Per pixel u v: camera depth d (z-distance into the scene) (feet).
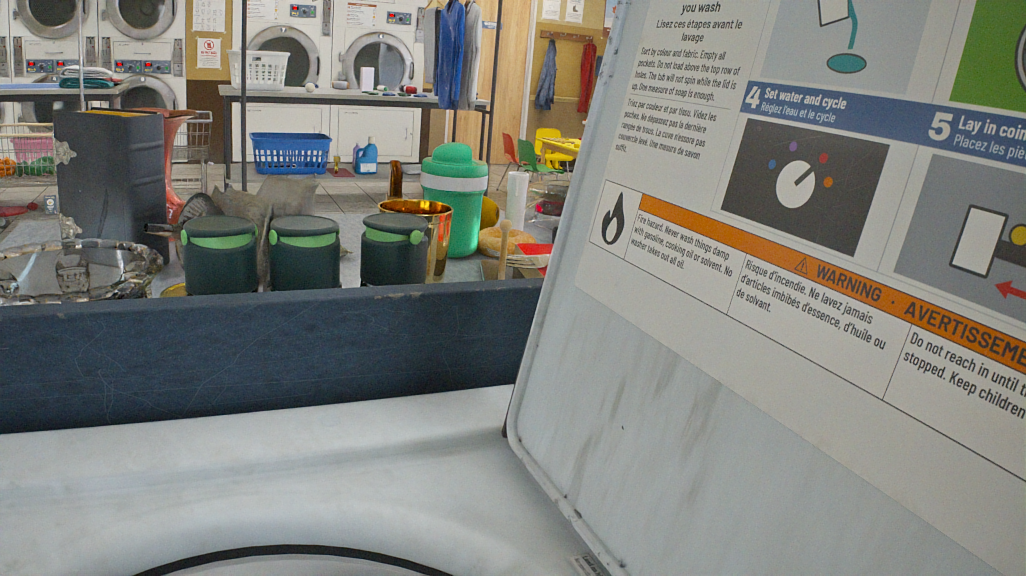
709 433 1.016
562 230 1.447
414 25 23.027
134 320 1.437
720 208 1.051
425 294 1.694
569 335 1.399
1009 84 0.659
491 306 1.777
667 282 1.144
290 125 22.480
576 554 1.243
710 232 1.065
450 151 2.840
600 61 25.812
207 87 21.100
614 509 1.196
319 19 21.770
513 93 25.478
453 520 1.318
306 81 22.111
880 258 0.790
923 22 0.759
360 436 1.495
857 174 0.831
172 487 1.315
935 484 0.690
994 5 0.676
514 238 3.051
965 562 0.644
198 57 20.704
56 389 1.412
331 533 1.323
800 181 0.914
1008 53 0.660
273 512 1.305
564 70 25.701
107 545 1.146
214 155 21.818
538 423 1.466
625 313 1.238
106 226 2.408
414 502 1.371
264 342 1.570
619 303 1.258
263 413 1.548
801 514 0.846
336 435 1.490
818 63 0.902
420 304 1.696
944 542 0.670
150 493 1.295
